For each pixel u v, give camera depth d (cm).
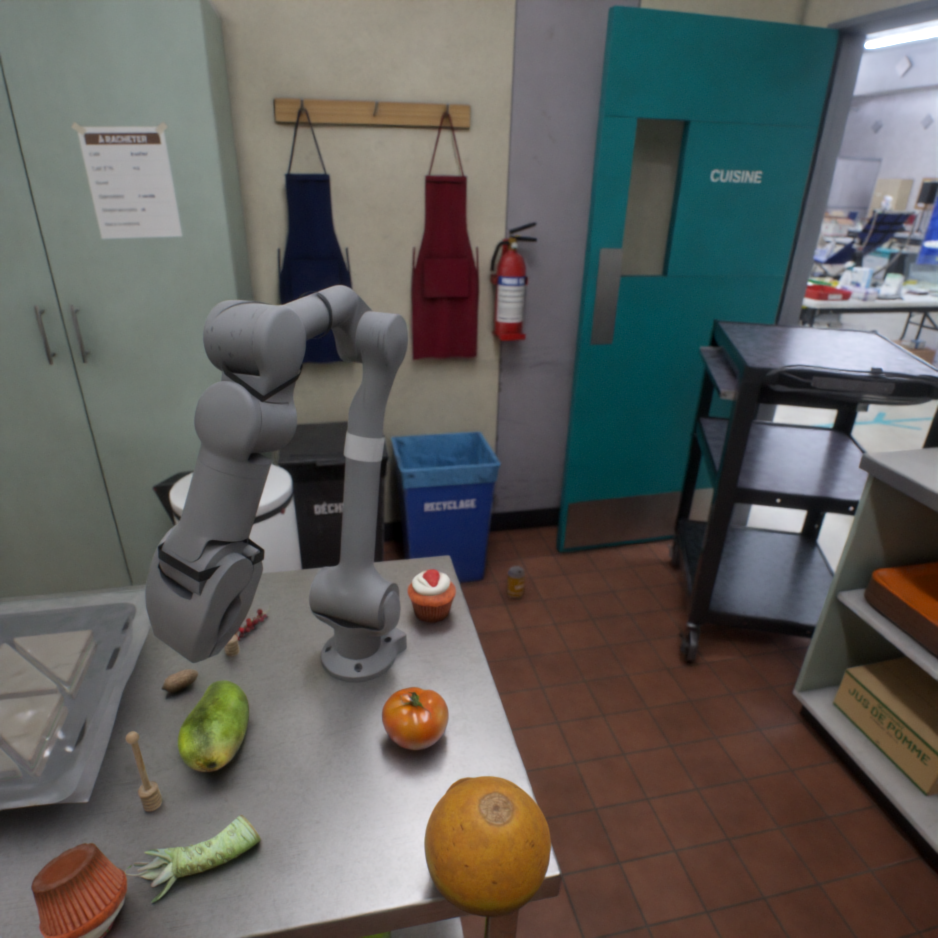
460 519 242.6
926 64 1172.1
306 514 224.5
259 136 206.3
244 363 54.2
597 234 219.6
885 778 162.2
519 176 228.9
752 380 175.8
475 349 248.8
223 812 67.2
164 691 82.7
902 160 1830.7
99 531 209.8
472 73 211.0
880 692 171.2
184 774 71.3
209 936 55.9
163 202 171.3
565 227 240.6
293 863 62.3
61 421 191.4
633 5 211.6
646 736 188.6
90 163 163.7
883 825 162.6
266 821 66.4
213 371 194.5
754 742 187.0
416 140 216.6
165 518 212.7
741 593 222.5
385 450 221.7
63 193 165.4
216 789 69.7
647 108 204.8
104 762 72.4
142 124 162.4
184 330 187.4
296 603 100.4
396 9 198.4
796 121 218.6
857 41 215.4
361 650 85.4
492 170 226.1
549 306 253.3
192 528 56.4
